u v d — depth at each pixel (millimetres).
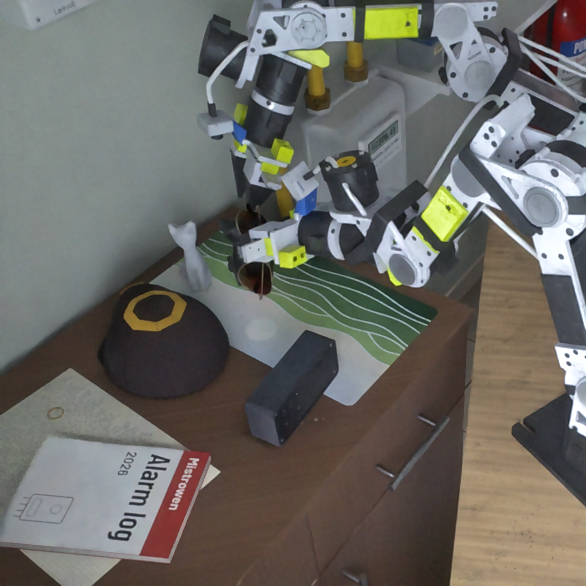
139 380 1132
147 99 1243
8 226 1130
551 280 854
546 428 1062
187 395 1159
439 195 880
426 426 1315
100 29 1135
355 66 1469
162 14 1210
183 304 1150
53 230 1191
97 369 1193
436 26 1100
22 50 1056
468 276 2541
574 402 943
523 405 1101
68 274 1242
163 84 1257
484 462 1039
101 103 1179
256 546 998
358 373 1183
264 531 1011
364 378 1176
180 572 976
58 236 1202
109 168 1231
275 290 1302
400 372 1185
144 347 1117
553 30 2123
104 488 1040
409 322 1252
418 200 1010
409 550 1484
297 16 1068
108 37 1150
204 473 1064
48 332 1253
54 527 1004
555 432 1057
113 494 1034
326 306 1277
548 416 1075
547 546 959
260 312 1269
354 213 999
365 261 1033
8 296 1172
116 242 1296
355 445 1098
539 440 1049
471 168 820
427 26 1097
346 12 1083
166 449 1080
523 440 1049
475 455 1046
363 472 1172
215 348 1162
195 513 1030
